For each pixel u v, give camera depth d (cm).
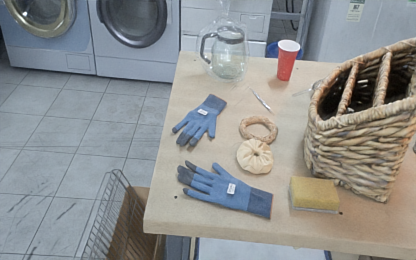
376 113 83.6
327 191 90.9
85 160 232.4
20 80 295.7
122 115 270.2
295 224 87.3
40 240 187.9
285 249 162.5
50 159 231.3
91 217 199.8
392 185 91.7
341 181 96.4
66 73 308.6
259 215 88.5
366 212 91.8
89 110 272.2
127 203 168.5
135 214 187.9
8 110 265.8
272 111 122.1
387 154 87.4
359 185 93.8
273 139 109.2
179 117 116.2
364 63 113.4
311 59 308.8
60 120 261.1
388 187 91.2
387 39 280.1
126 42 283.6
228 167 100.3
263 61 148.5
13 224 194.3
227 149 106.0
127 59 296.5
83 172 224.5
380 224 89.3
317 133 94.5
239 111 120.9
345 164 92.8
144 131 257.8
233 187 91.9
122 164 231.6
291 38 391.2
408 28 275.8
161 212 87.2
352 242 85.4
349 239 85.3
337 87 118.5
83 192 212.6
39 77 301.0
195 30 284.0
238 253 159.3
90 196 210.7
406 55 108.1
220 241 163.4
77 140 246.2
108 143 245.8
